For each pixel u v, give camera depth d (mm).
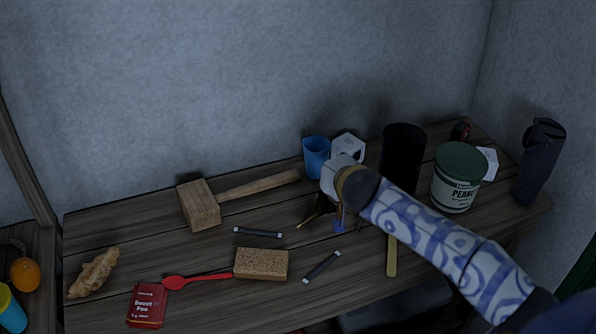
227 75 966
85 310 811
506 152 1207
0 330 737
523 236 1084
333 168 790
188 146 1051
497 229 974
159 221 1008
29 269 789
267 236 976
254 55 958
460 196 972
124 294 849
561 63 907
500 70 1142
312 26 960
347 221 1008
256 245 957
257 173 1135
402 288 970
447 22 1080
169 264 914
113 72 855
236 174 1132
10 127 793
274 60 985
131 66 864
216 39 899
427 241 553
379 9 988
